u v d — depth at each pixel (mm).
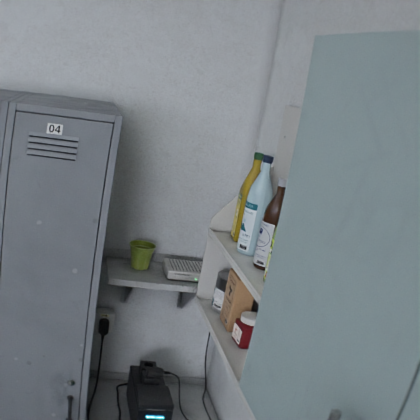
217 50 1843
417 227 460
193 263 1944
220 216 1747
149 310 2056
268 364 755
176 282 1832
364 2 1237
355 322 544
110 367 2091
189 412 1965
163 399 1735
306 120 735
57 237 1397
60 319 1460
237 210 1673
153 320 2070
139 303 2040
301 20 1646
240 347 1491
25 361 1473
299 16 1666
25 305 1429
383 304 498
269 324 775
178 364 2146
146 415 1697
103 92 1806
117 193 1911
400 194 494
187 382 2171
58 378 1508
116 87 1810
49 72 1749
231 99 1901
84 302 1460
